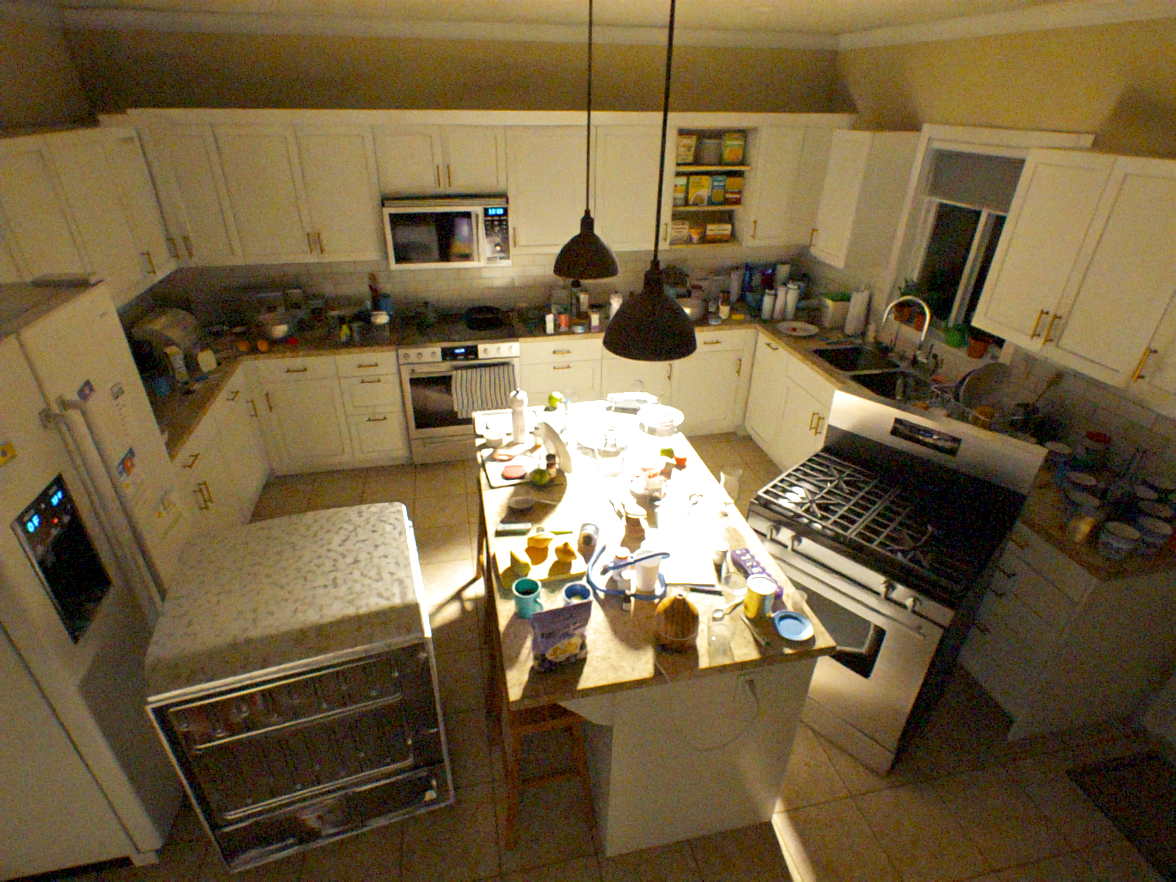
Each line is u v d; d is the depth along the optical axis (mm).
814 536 2237
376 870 2095
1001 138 2999
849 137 3627
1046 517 2347
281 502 3947
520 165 3794
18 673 1620
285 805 1989
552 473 2513
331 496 4011
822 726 2507
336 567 1971
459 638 2982
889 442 2535
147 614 2090
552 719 1890
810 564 2280
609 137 3822
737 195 4266
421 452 4210
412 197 3753
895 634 2122
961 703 2694
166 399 3152
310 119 3433
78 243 2691
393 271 4237
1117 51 2474
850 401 2596
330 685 1818
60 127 2994
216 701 1712
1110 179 2240
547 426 2459
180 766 1797
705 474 2584
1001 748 2511
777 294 4606
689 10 3024
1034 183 2536
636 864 2119
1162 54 2323
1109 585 2144
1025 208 2586
